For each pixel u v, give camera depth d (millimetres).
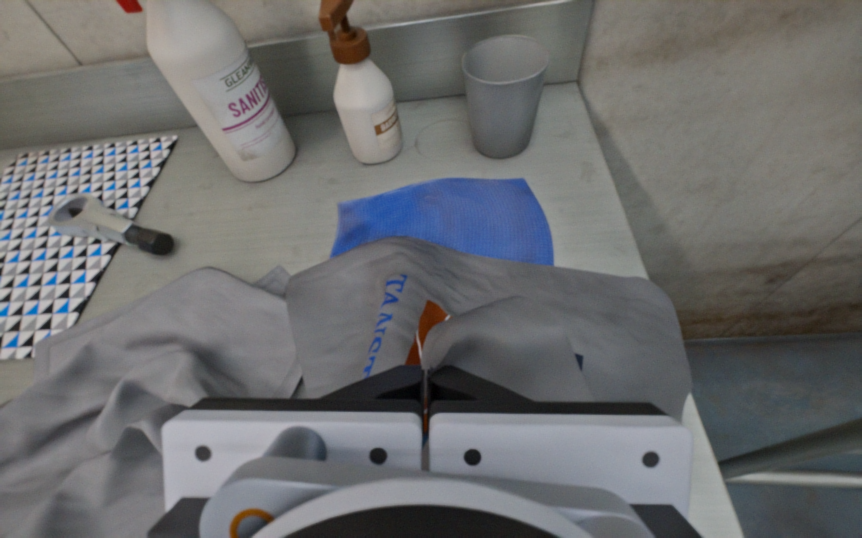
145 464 264
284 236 392
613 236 339
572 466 63
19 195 487
